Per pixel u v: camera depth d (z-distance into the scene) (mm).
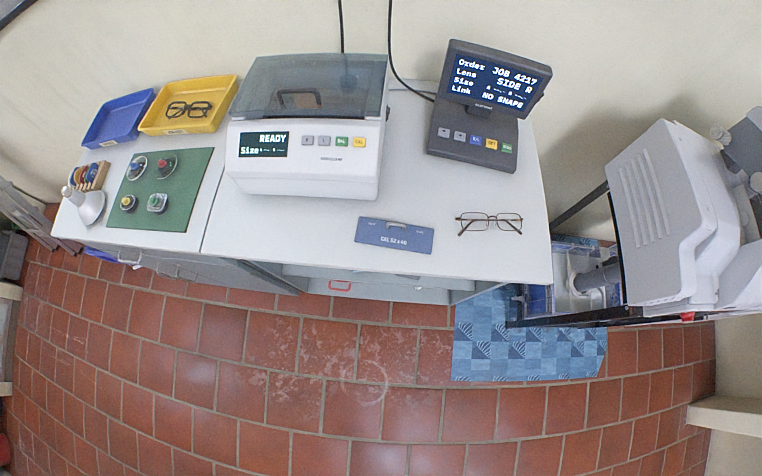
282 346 1156
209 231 455
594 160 747
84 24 289
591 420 1085
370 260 451
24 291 1099
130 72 474
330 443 1048
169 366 1091
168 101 542
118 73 464
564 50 425
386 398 1114
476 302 1238
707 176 312
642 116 519
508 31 418
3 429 746
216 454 992
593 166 778
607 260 910
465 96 442
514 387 1138
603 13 316
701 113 420
